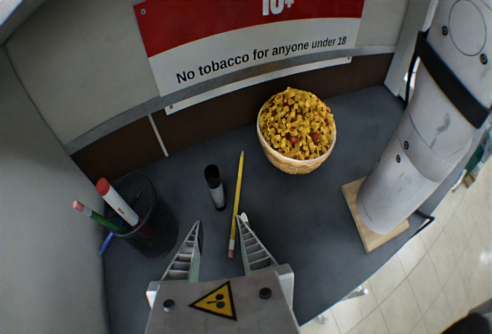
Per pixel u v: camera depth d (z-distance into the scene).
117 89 0.263
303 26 0.303
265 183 0.354
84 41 0.190
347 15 0.307
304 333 0.917
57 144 0.251
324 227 0.307
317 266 0.278
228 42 0.283
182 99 0.321
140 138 0.339
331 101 0.457
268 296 0.085
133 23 0.211
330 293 0.256
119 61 0.236
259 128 0.339
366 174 0.351
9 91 0.132
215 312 0.079
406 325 0.819
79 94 0.234
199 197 0.347
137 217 0.270
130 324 0.239
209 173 0.263
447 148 0.131
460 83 0.092
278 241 0.302
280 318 0.074
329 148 0.310
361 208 0.295
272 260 0.135
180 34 0.247
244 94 0.367
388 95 0.474
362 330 0.873
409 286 0.940
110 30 0.201
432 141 0.145
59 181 0.242
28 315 0.103
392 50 0.411
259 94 0.380
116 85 0.258
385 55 0.419
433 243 1.044
